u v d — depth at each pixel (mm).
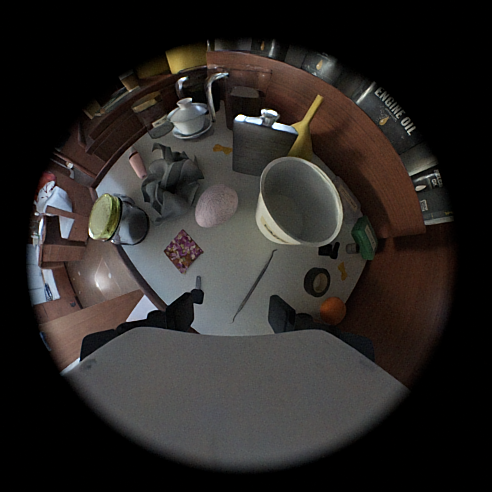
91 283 846
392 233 167
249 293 192
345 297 222
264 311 201
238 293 197
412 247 113
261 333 201
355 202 191
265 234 185
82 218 603
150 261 181
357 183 183
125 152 164
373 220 207
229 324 195
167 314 61
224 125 193
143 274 179
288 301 205
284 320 71
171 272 185
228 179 195
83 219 623
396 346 63
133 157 143
